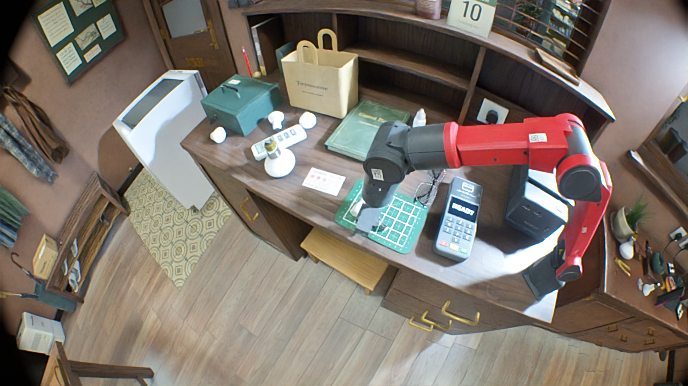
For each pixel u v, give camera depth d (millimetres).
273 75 894
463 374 926
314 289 1214
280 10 590
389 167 311
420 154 287
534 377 827
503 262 476
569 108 504
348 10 521
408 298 721
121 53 966
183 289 1155
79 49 564
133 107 936
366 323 1117
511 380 853
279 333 1074
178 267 1230
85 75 731
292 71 638
